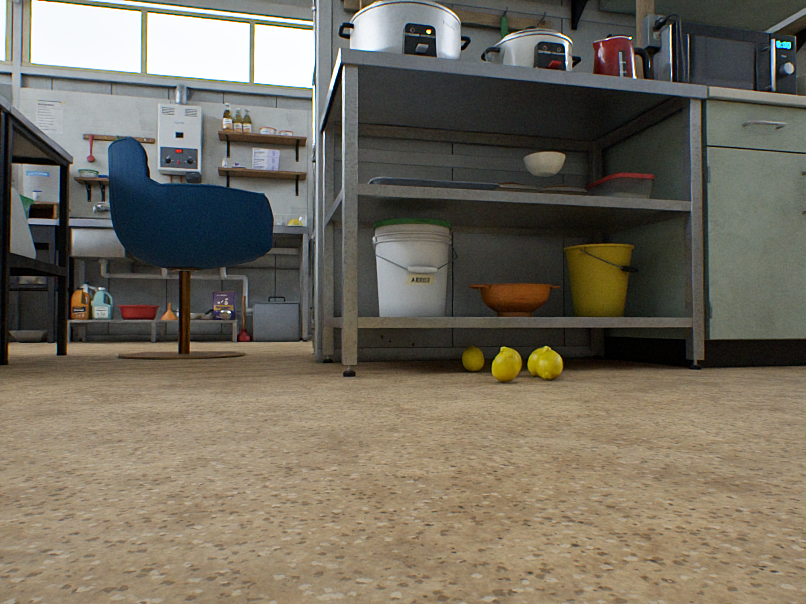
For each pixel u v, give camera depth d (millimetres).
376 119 2143
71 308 4357
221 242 2453
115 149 2401
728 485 520
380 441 715
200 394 1189
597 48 2001
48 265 2438
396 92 1893
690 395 1173
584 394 1189
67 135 4809
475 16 2332
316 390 1260
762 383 1408
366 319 1603
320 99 2208
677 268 1992
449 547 376
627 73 1951
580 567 345
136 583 324
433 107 2024
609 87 1770
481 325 1676
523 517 434
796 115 1946
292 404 1042
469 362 1721
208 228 2388
